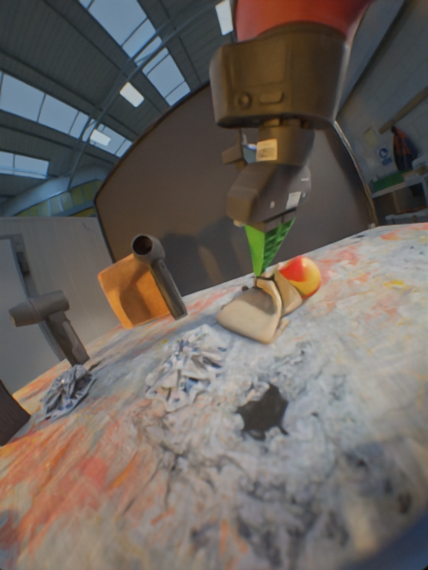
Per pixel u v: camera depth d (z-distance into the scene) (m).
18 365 0.431
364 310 0.093
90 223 1.529
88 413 0.093
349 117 0.892
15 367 0.406
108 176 0.565
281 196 0.101
